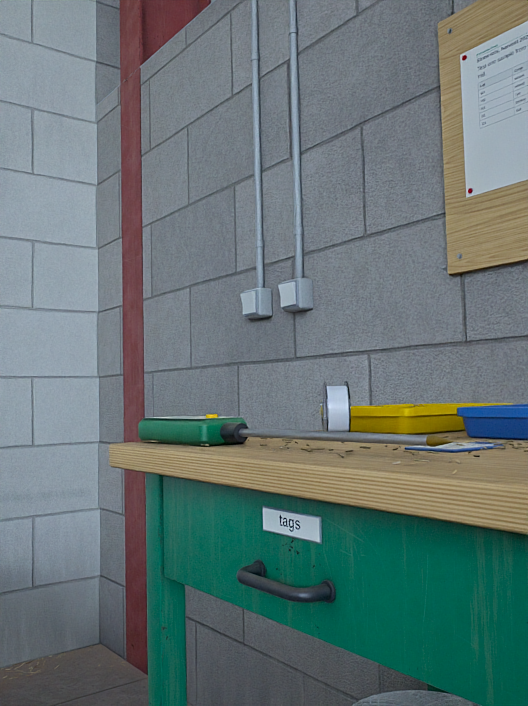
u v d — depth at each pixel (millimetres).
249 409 1825
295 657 1651
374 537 599
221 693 1906
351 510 622
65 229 2593
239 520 765
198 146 2065
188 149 2113
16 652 2385
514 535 489
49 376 2519
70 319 2581
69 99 2637
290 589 634
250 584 679
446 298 1310
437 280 1328
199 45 2072
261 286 1765
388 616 584
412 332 1376
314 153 1631
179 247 2146
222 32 1970
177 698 907
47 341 2523
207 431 833
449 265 1283
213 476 729
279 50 1750
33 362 2487
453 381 1293
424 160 1360
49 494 2490
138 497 2340
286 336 1703
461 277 1283
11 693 2147
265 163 1789
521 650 482
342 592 630
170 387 2175
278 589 644
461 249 1262
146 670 2268
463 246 1259
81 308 2610
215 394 1961
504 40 1197
